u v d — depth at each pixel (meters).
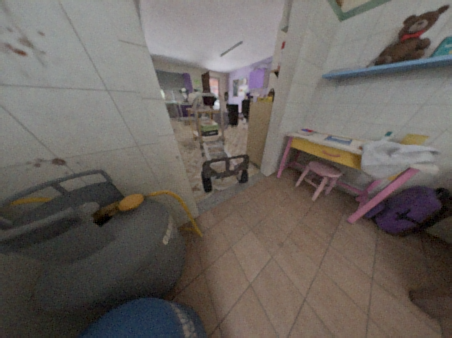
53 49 0.246
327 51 0.896
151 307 0.221
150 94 0.378
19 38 0.222
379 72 0.716
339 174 0.875
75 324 0.346
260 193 1.095
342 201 1.021
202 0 1.619
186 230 0.769
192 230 0.761
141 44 0.317
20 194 0.227
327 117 1.053
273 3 1.647
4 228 0.206
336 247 0.692
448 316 0.429
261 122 1.204
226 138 2.736
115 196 0.365
